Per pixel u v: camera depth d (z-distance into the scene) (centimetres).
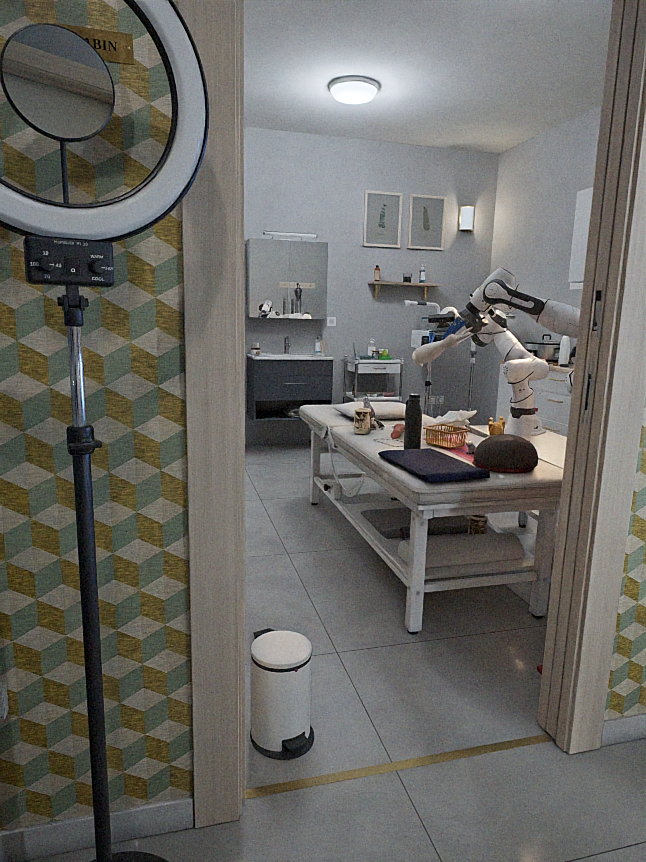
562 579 160.7
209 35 104.5
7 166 101.5
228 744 132.5
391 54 347.0
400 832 135.0
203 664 127.2
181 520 121.3
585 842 133.6
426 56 348.5
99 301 109.4
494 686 190.0
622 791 148.5
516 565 233.9
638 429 145.5
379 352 536.1
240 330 119.7
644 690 165.1
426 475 200.1
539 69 362.6
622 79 134.6
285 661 154.0
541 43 328.9
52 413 111.0
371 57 351.6
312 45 337.9
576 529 153.9
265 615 231.6
